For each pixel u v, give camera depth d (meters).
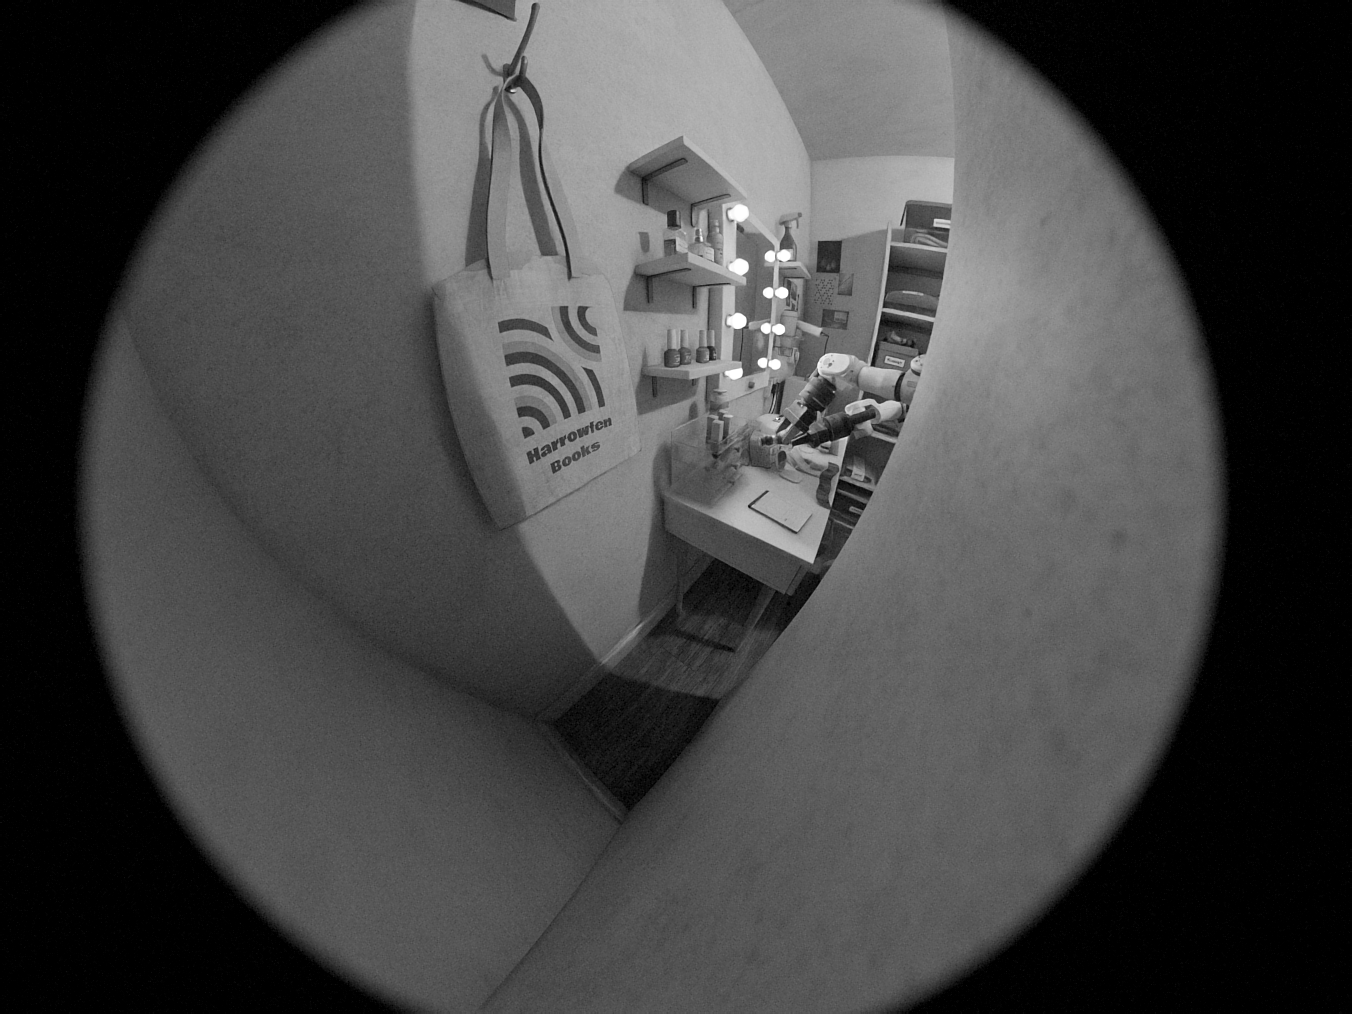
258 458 0.101
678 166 0.247
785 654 0.266
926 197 0.447
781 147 0.471
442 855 0.079
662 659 0.979
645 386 0.530
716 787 0.136
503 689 0.514
